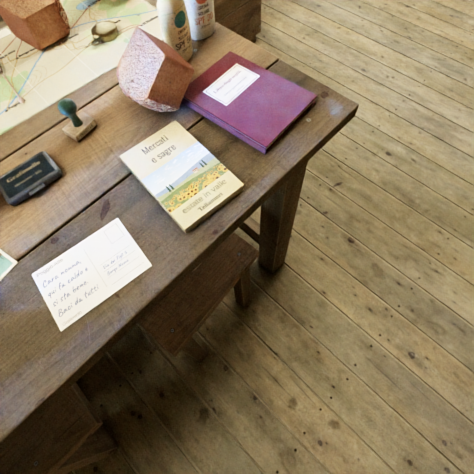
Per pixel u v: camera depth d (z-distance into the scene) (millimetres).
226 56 663
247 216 537
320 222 1354
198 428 1042
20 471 635
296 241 1320
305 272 1260
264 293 1230
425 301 1189
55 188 554
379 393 1063
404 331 1146
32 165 558
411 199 1384
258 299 1221
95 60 702
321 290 1225
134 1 798
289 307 1202
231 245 831
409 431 1012
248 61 653
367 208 1374
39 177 545
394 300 1196
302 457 995
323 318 1178
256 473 983
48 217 528
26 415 401
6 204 544
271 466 988
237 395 1079
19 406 405
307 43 1879
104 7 792
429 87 1680
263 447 1011
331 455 994
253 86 620
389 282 1227
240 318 1193
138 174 542
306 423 1035
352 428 1023
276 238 981
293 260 1284
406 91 1671
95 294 465
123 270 479
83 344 436
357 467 978
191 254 487
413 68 1745
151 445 1027
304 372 1101
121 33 742
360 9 2002
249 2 1679
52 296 466
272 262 1158
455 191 1391
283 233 983
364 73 1745
